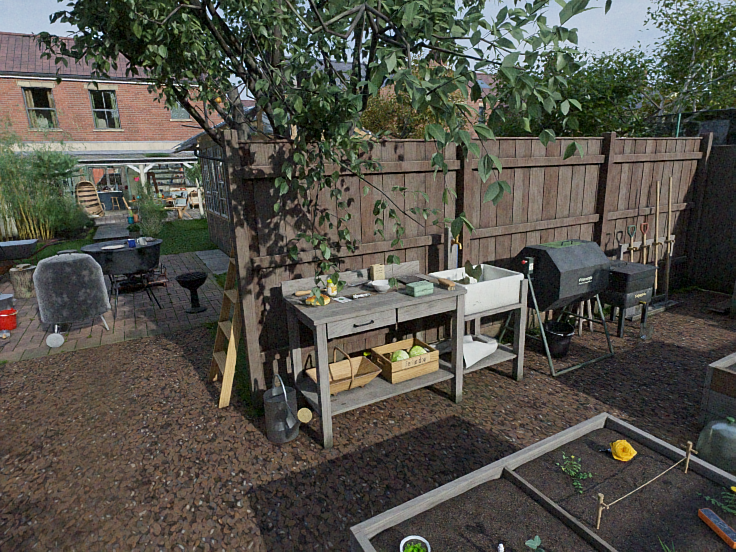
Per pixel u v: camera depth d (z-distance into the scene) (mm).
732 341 4081
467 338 3519
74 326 5097
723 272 5451
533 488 1741
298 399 3135
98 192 20724
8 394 3559
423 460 2594
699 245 5635
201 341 4526
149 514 2256
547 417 2982
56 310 4388
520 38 1436
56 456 2750
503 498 1736
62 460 2710
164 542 2082
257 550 2021
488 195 1206
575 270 3485
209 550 2030
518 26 1326
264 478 2489
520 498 1734
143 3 2374
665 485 1771
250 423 3033
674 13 12507
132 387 3603
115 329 4954
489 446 2700
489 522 1620
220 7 5052
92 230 13668
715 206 5423
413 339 3428
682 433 2761
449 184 3678
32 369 4006
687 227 5630
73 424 3097
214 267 7943
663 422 2881
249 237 2973
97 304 4607
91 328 5027
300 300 2877
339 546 2027
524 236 4240
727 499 1691
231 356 3215
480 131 1167
